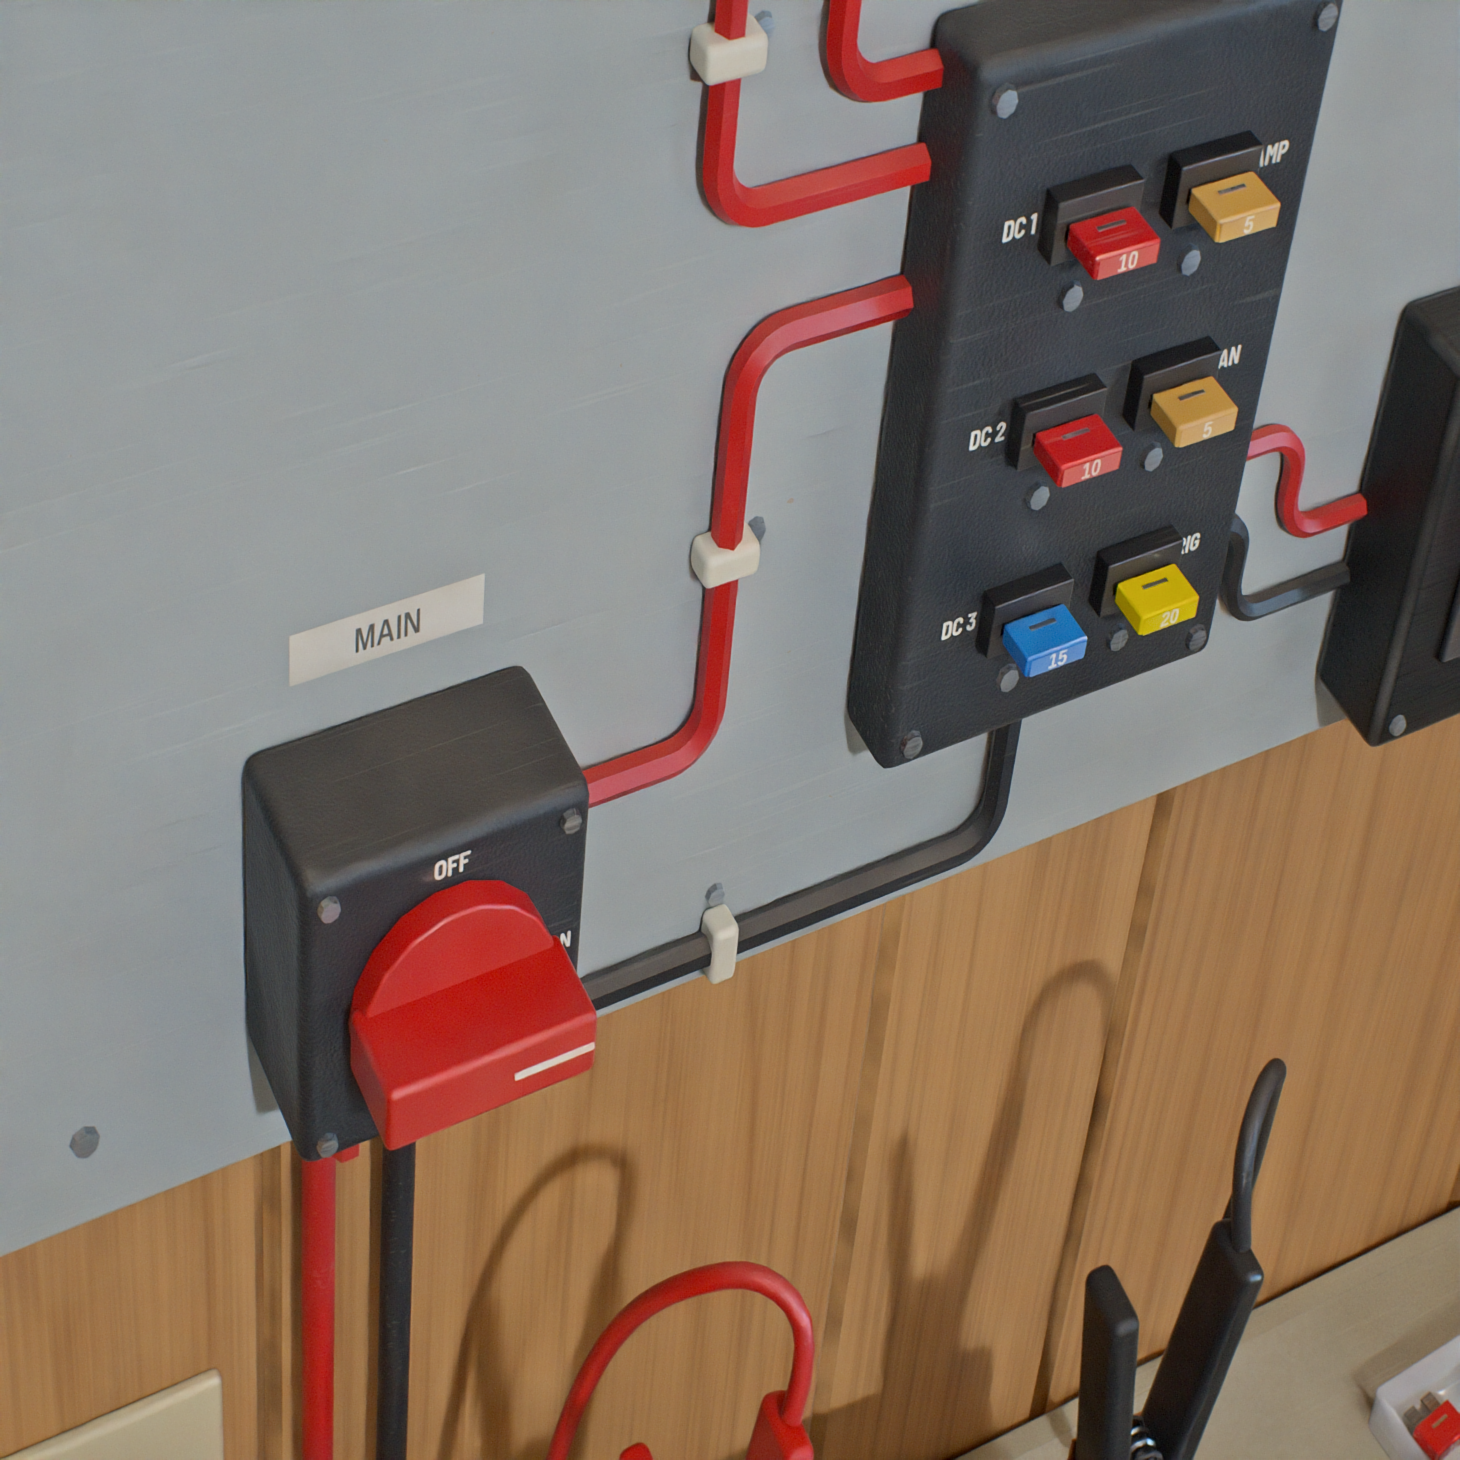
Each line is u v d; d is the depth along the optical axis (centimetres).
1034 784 83.2
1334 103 74.8
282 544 64.7
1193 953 96.2
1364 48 74.3
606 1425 93.0
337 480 64.6
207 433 62.1
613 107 63.2
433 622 68.2
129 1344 79.4
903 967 88.5
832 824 79.6
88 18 55.7
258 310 61.2
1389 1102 108.1
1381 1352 109.5
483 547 67.8
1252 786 93.0
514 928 67.6
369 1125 69.9
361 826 66.1
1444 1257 112.7
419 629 68.1
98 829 66.3
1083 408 71.5
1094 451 70.7
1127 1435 79.9
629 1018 83.1
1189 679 84.4
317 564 65.5
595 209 64.3
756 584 73.1
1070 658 74.1
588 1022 67.5
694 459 69.8
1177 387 72.7
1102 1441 80.1
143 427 61.2
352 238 61.4
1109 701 83.0
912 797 80.7
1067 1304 103.8
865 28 65.6
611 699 72.6
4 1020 67.8
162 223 58.9
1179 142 69.3
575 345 66.1
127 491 61.9
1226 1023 99.5
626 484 69.1
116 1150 71.9
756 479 71.2
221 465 62.8
